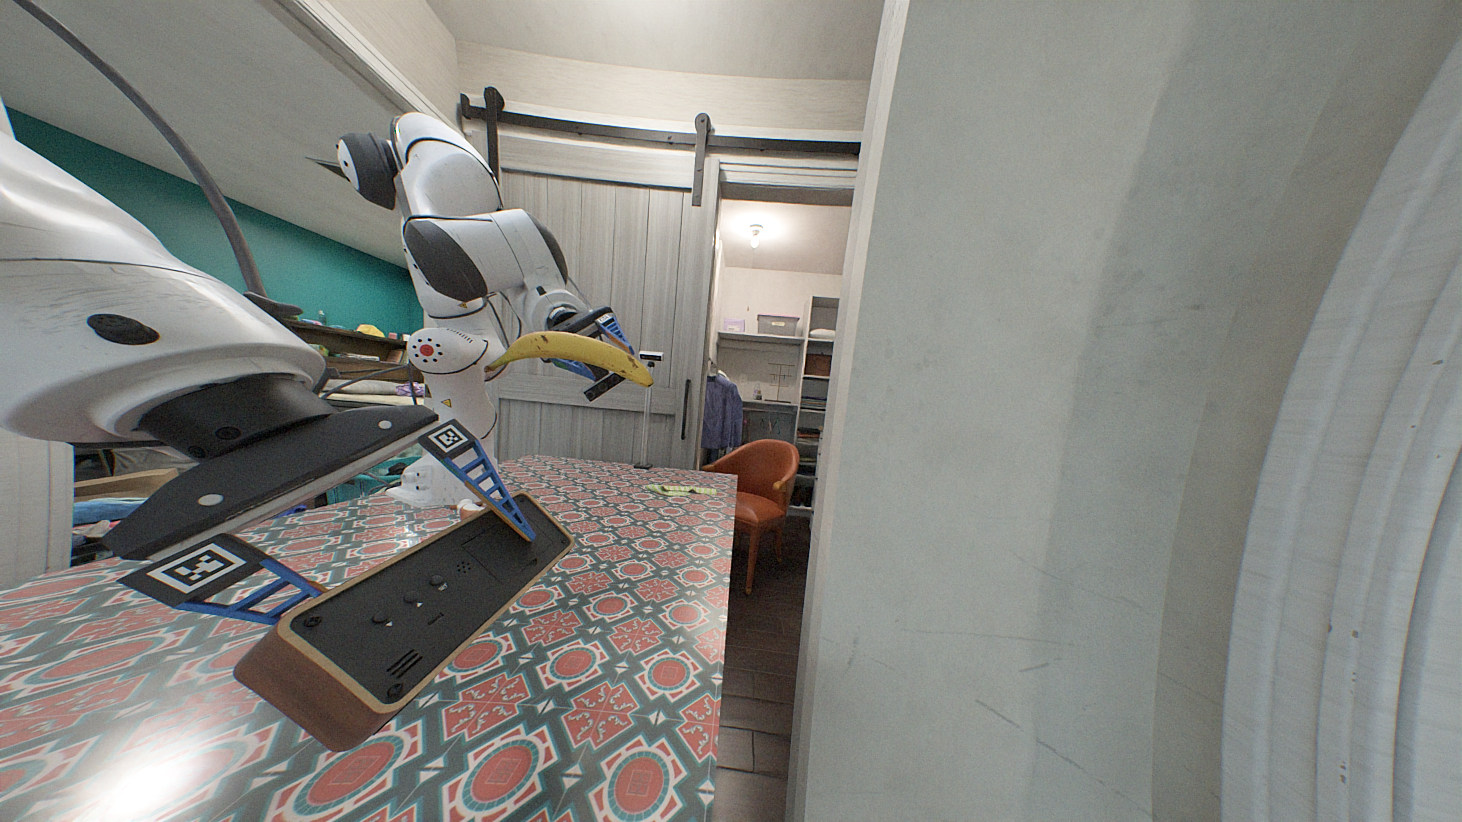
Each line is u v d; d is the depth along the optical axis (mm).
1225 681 441
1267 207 459
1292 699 408
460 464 834
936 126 465
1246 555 426
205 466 215
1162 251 465
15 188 209
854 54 1472
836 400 553
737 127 1587
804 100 1584
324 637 192
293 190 3356
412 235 485
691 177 1568
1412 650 368
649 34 1473
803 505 3611
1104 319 473
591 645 421
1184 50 451
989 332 480
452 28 1600
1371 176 414
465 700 347
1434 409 359
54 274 199
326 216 3796
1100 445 486
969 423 491
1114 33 452
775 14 1363
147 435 227
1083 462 488
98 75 2466
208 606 207
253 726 333
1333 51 448
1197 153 457
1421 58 414
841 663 527
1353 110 435
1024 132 461
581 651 411
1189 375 475
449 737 316
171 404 213
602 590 531
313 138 2540
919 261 477
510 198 1630
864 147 559
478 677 371
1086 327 475
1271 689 418
